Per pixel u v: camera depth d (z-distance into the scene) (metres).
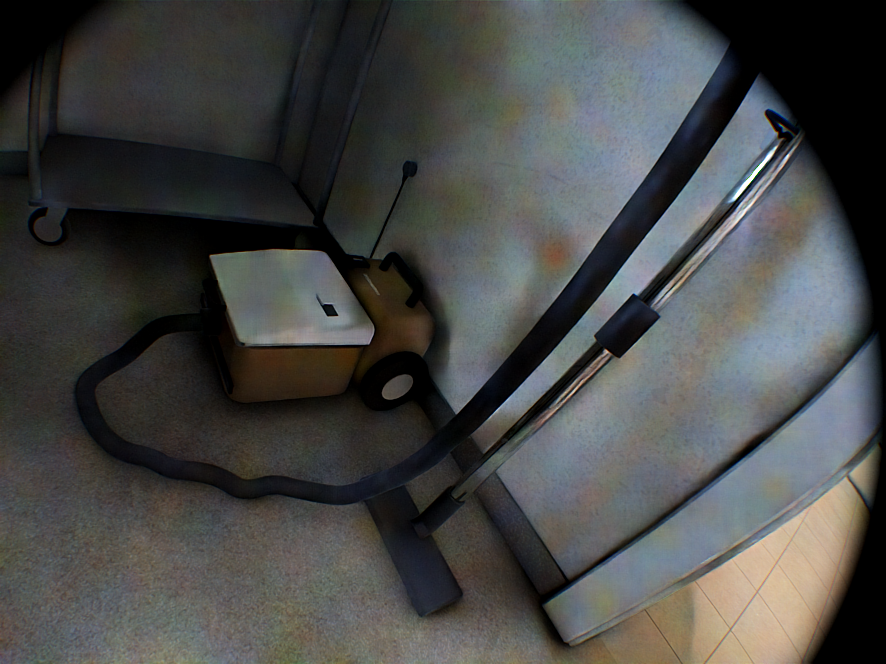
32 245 0.968
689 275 0.480
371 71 1.150
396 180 1.102
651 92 0.568
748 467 0.506
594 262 0.412
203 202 1.103
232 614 0.604
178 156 1.258
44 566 0.544
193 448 0.769
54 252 0.981
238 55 1.214
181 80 1.196
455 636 0.705
